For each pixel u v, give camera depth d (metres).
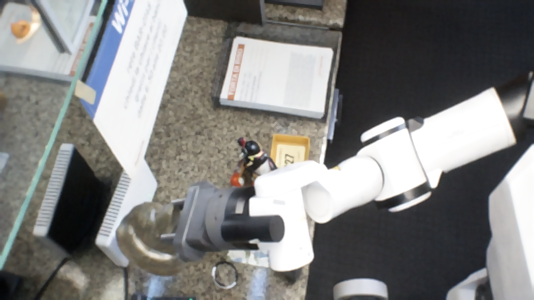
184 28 1.674
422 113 2.453
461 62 2.556
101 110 0.674
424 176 0.923
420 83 2.520
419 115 2.449
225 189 0.847
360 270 2.165
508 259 0.841
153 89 0.827
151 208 0.975
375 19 2.690
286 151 1.471
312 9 1.680
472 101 0.903
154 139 1.514
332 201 0.821
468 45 2.594
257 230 0.730
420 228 2.227
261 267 1.344
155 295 1.330
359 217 2.259
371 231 2.231
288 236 0.759
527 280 0.774
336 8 1.677
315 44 1.624
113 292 1.339
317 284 2.150
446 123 0.904
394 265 2.168
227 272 1.343
